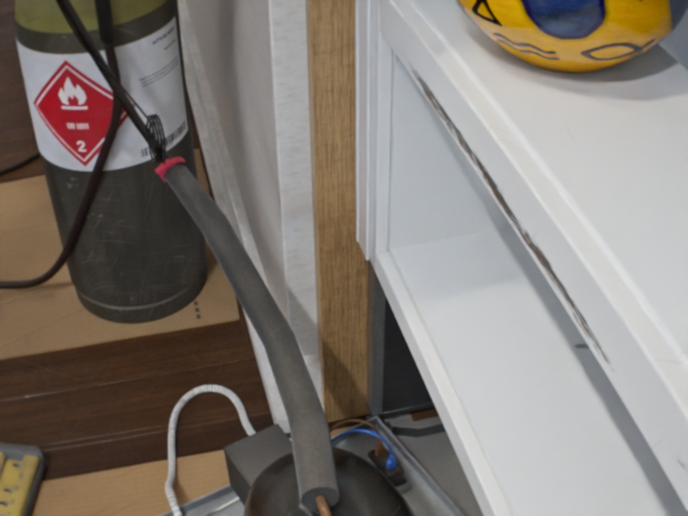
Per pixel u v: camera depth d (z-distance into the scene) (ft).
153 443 3.337
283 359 2.533
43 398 3.503
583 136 1.605
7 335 3.765
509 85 1.749
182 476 3.204
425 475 3.105
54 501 3.097
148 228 3.535
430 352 2.375
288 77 2.553
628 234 1.383
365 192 2.647
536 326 2.415
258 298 2.580
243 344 3.747
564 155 1.556
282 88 2.570
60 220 3.586
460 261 2.629
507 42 1.702
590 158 1.549
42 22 2.955
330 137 2.626
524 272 2.588
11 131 5.105
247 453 2.891
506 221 2.727
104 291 3.709
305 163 2.753
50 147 3.310
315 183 2.722
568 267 1.407
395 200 2.568
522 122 1.640
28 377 3.591
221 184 4.448
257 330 2.578
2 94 5.467
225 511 3.032
